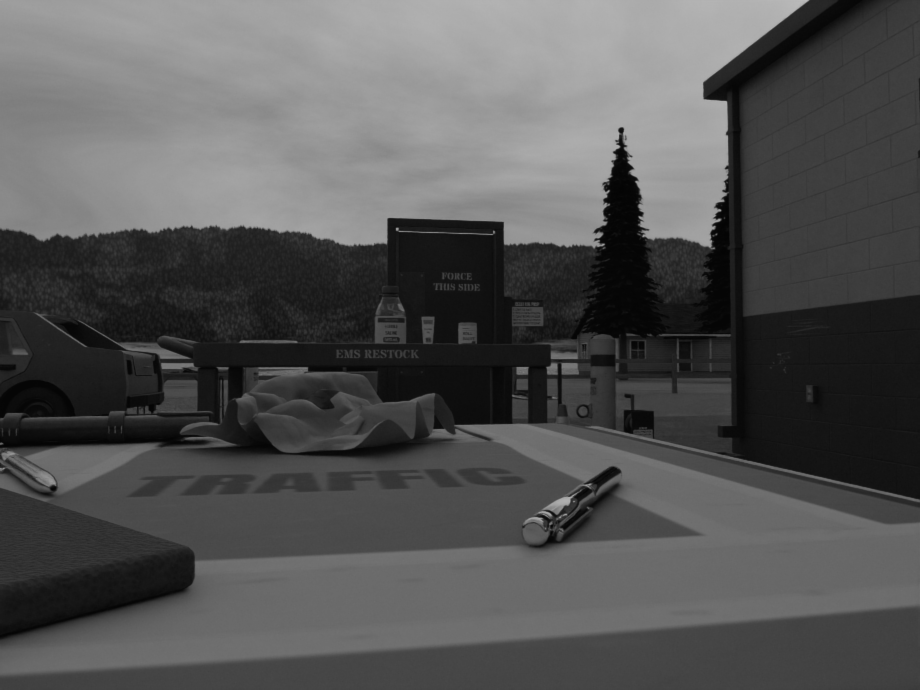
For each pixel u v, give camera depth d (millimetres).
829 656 137
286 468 397
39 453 462
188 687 125
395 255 6363
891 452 4318
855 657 136
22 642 144
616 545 225
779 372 5446
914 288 4146
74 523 205
